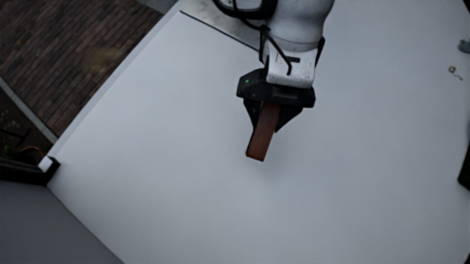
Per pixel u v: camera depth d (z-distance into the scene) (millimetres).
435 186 554
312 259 537
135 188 620
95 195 623
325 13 294
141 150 649
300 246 548
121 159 647
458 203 534
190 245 569
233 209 585
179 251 566
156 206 602
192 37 744
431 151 581
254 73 420
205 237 571
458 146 576
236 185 601
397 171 576
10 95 1668
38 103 1645
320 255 537
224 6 318
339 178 585
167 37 753
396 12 716
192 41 740
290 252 546
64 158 662
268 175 602
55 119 1591
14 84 1725
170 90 696
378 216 550
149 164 636
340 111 635
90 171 644
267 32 338
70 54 1752
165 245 573
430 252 510
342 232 548
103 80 1644
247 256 551
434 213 536
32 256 368
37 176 595
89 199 621
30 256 364
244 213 580
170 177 621
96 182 633
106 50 1720
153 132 662
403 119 613
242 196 592
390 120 616
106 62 1691
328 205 569
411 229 532
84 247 513
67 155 664
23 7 1999
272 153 617
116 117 685
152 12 1789
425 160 576
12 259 323
